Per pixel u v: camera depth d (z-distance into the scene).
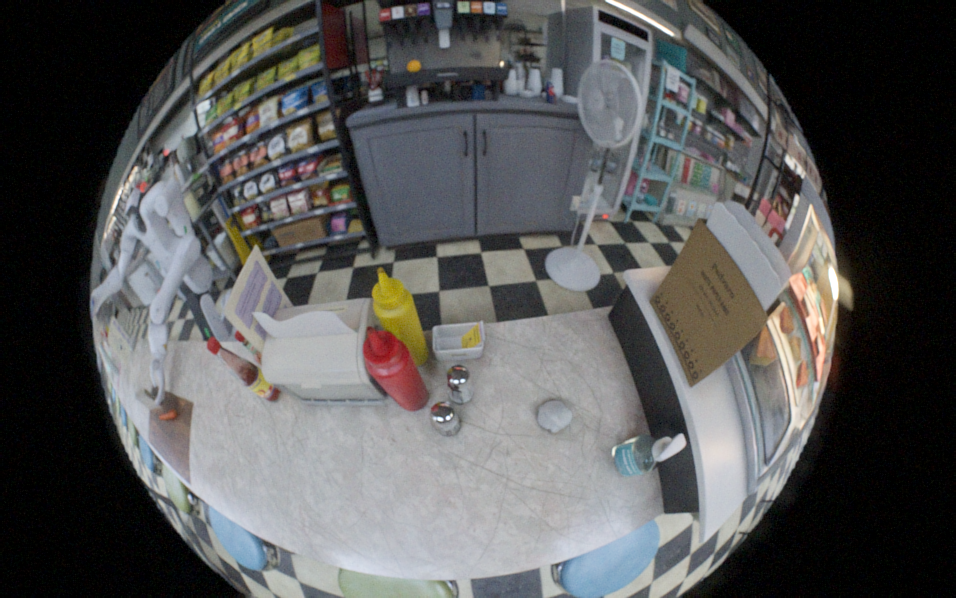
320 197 1.456
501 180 1.434
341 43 0.898
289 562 0.473
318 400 0.412
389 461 0.369
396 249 1.863
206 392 0.402
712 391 0.263
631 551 0.342
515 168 1.378
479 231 1.710
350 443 0.385
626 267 1.686
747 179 1.490
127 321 1.363
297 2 0.457
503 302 1.528
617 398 0.418
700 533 0.106
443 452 0.382
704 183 1.837
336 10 0.658
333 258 1.842
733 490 0.122
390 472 0.355
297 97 0.911
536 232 1.888
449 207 1.544
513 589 0.515
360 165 1.265
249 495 0.265
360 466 0.358
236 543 0.252
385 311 0.356
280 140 1.067
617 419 0.391
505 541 0.270
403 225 1.603
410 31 0.715
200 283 0.676
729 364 0.273
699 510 0.149
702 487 0.168
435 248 1.851
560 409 0.391
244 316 0.301
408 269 1.727
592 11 0.674
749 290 0.167
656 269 0.442
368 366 0.305
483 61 0.956
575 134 1.213
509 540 0.270
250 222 1.399
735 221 0.177
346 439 0.389
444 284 1.631
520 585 0.529
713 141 1.468
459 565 0.240
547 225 1.721
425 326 1.440
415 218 1.575
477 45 0.879
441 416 0.336
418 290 1.607
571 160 1.346
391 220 1.564
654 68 1.115
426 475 0.355
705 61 0.762
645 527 0.393
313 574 0.466
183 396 0.372
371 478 0.345
